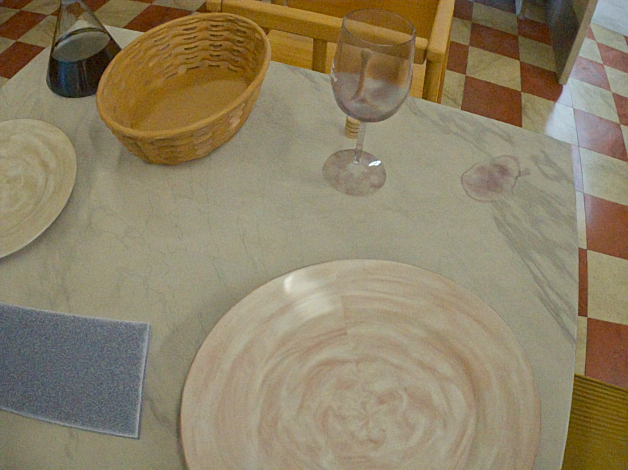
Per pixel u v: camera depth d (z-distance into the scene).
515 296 0.396
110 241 0.419
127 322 0.354
